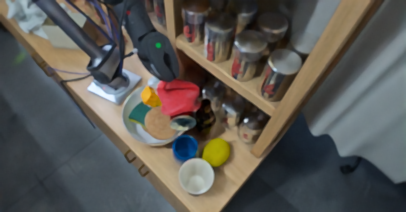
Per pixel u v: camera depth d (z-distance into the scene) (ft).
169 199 3.788
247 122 2.395
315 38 1.751
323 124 2.026
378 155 1.975
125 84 2.914
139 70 3.138
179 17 2.076
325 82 1.922
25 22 3.448
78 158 4.925
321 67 1.322
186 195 2.358
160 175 2.453
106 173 4.781
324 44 1.225
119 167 4.846
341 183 4.767
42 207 4.431
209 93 2.564
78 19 3.194
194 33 2.035
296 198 4.611
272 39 1.843
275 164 4.940
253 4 1.934
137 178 4.742
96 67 2.471
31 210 4.399
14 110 5.457
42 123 5.307
